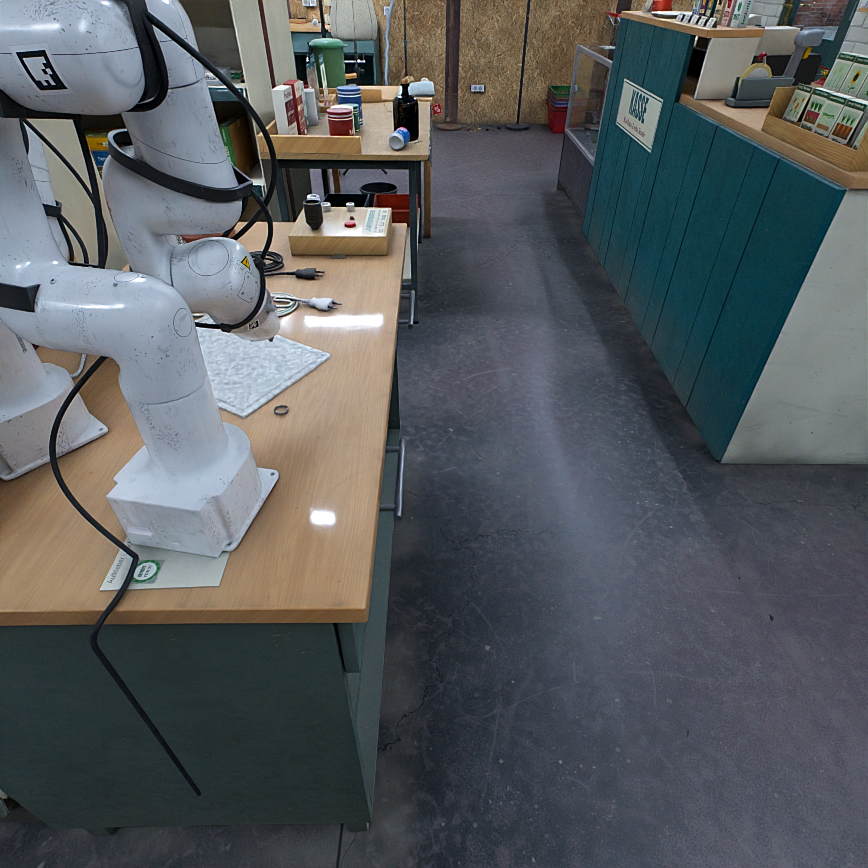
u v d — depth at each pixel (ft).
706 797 3.758
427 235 11.664
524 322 8.861
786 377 5.566
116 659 2.099
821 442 6.109
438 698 4.238
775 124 5.411
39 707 2.333
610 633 4.666
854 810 3.721
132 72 1.368
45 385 2.348
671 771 3.873
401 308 9.214
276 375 2.887
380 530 4.923
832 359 5.436
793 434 6.036
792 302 5.051
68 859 3.495
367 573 1.949
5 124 1.499
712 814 3.684
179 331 1.661
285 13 8.942
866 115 4.526
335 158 7.191
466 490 5.949
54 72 1.282
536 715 4.148
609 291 9.743
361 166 7.342
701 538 5.462
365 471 2.350
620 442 6.580
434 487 5.981
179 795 2.981
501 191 14.226
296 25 17.573
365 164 7.327
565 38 18.987
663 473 6.172
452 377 7.632
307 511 2.173
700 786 3.806
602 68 19.527
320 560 1.991
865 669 4.459
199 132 1.670
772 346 5.339
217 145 1.743
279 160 7.298
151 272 1.930
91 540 2.060
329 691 2.273
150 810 3.116
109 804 3.048
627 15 9.254
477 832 3.591
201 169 1.721
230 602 1.858
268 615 1.865
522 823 3.630
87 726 2.451
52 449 1.946
